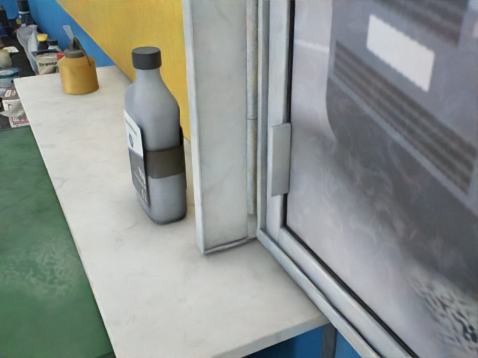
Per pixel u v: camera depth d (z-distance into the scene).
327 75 0.510
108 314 0.606
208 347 0.561
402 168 0.442
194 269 0.672
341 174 0.526
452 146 0.388
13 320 0.671
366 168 0.487
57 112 1.125
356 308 0.541
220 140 0.627
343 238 0.549
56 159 0.938
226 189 0.663
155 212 0.743
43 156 0.954
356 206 0.515
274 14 0.557
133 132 0.724
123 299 0.626
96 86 1.238
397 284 0.484
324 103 0.525
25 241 0.814
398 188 0.452
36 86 1.264
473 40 0.352
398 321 0.496
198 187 0.636
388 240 0.481
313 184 0.580
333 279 0.577
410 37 0.402
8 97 1.594
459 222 0.399
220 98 0.603
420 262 0.449
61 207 0.895
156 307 0.614
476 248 0.390
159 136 0.698
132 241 0.725
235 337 0.573
